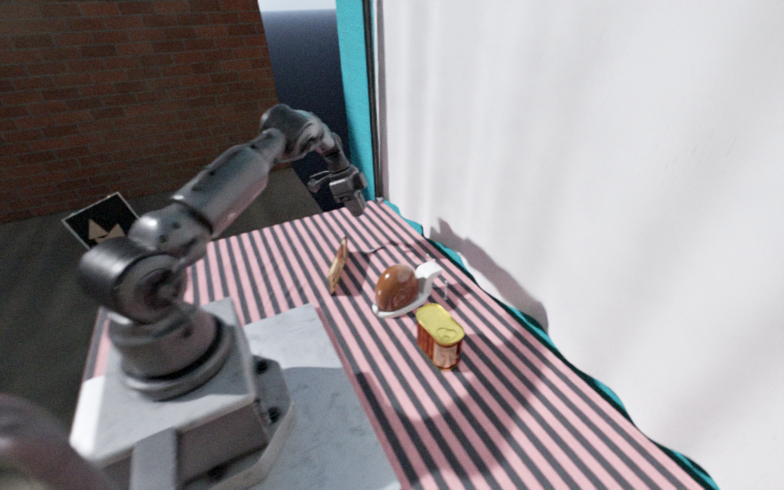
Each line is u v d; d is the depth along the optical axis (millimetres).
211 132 3209
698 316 455
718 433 488
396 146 1111
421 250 1003
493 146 695
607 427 577
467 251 908
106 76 2707
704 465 522
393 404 621
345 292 866
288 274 931
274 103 3321
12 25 2372
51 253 2501
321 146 719
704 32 368
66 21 2472
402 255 986
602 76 495
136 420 408
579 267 610
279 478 514
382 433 579
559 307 686
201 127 3154
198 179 424
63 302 2072
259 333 744
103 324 800
